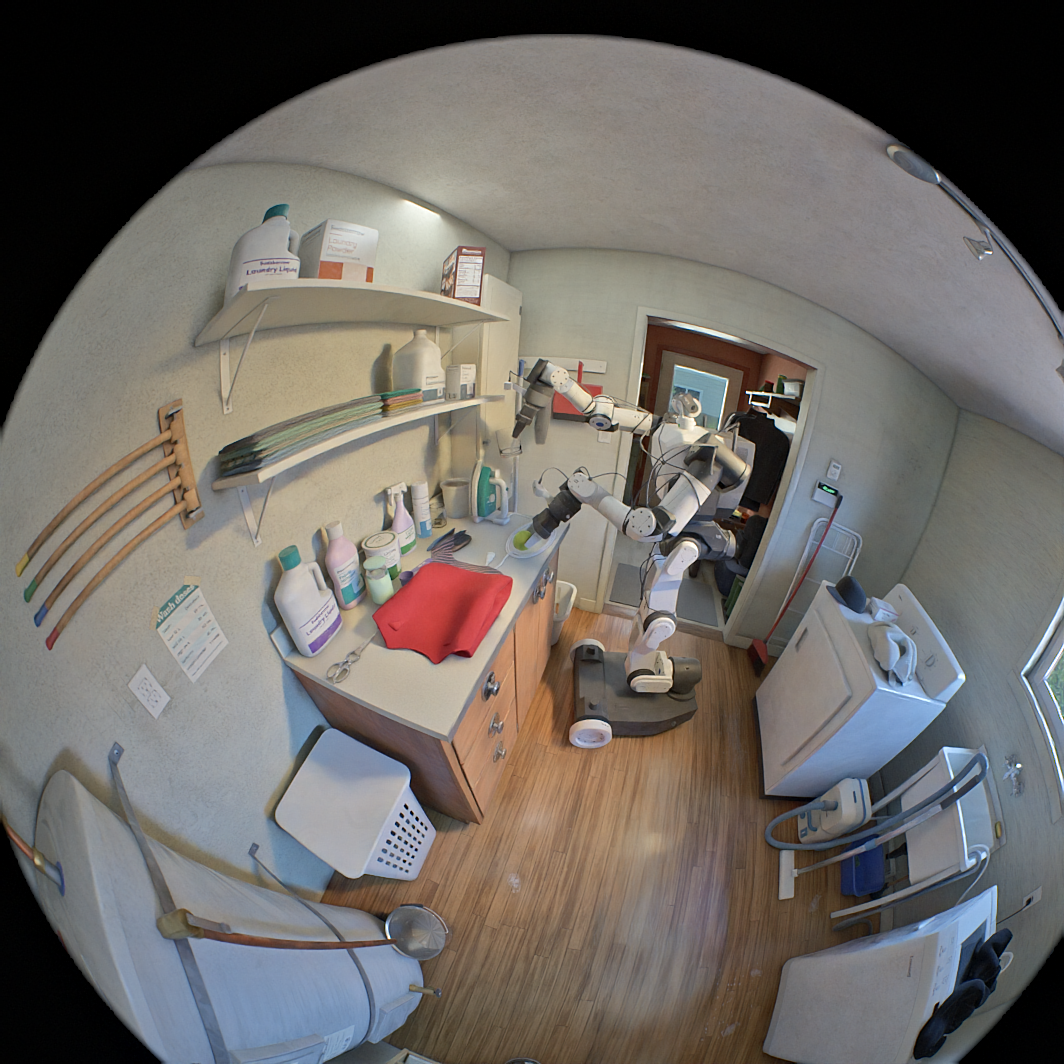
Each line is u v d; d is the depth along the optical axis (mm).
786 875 1009
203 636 451
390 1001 395
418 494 1112
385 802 749
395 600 861
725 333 1063
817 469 1344
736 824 1288
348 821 680
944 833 412
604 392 1471
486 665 801
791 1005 389
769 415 2329
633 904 1025
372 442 875
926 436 839
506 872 1118
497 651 862
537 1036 523
